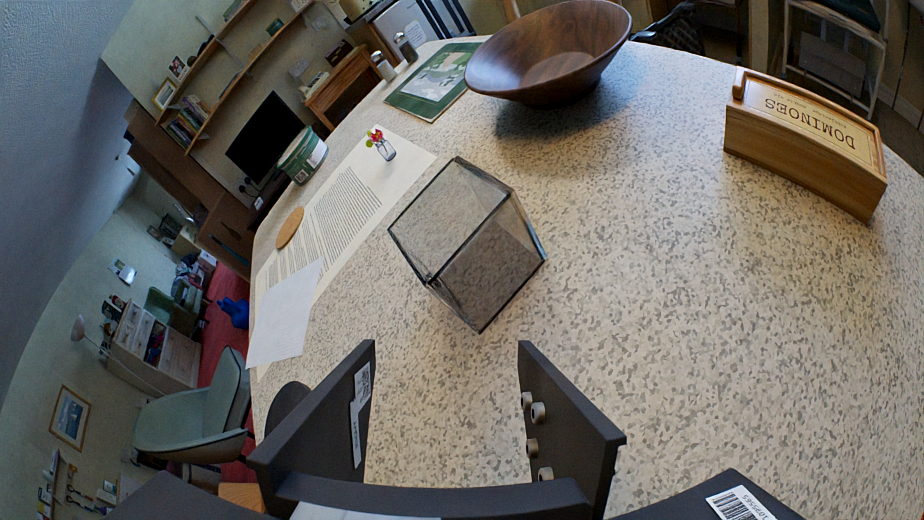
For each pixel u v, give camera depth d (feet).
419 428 0.747
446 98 1.590
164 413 2.964
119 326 6.045
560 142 0.994
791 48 2.507
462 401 0.729
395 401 0.826
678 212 0.663
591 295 0.695
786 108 0.448
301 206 1.975
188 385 8.091
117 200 8.887
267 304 1.594
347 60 5.371
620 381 0.569
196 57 4.011
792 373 0.358
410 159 1.457
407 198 1.294
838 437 0.227
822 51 1.554
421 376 0.825
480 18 5.906
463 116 1.413
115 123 4.928
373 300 1.085
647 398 0.522
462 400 0.730
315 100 5.446
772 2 1.956
